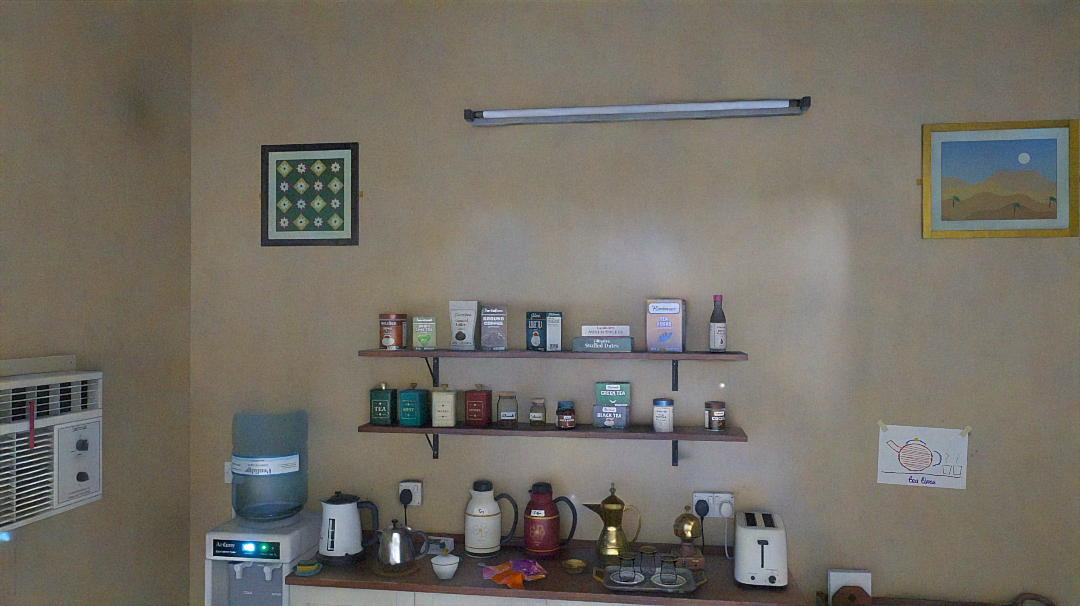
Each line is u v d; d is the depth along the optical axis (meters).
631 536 2.839
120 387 2.690
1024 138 2.642
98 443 2.375
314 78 3.027
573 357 2.673
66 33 2.439
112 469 2.650
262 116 3.058
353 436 2.997
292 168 3.030
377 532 2.602
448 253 2.945
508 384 2.909
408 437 2.965
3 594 2.204
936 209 2.682
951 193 2.675
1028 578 2.642
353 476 2.996
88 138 2.535
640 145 2.841
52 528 2.384
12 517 2.064
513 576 2.472
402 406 2.817
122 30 2.698
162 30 2.919
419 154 2.963
